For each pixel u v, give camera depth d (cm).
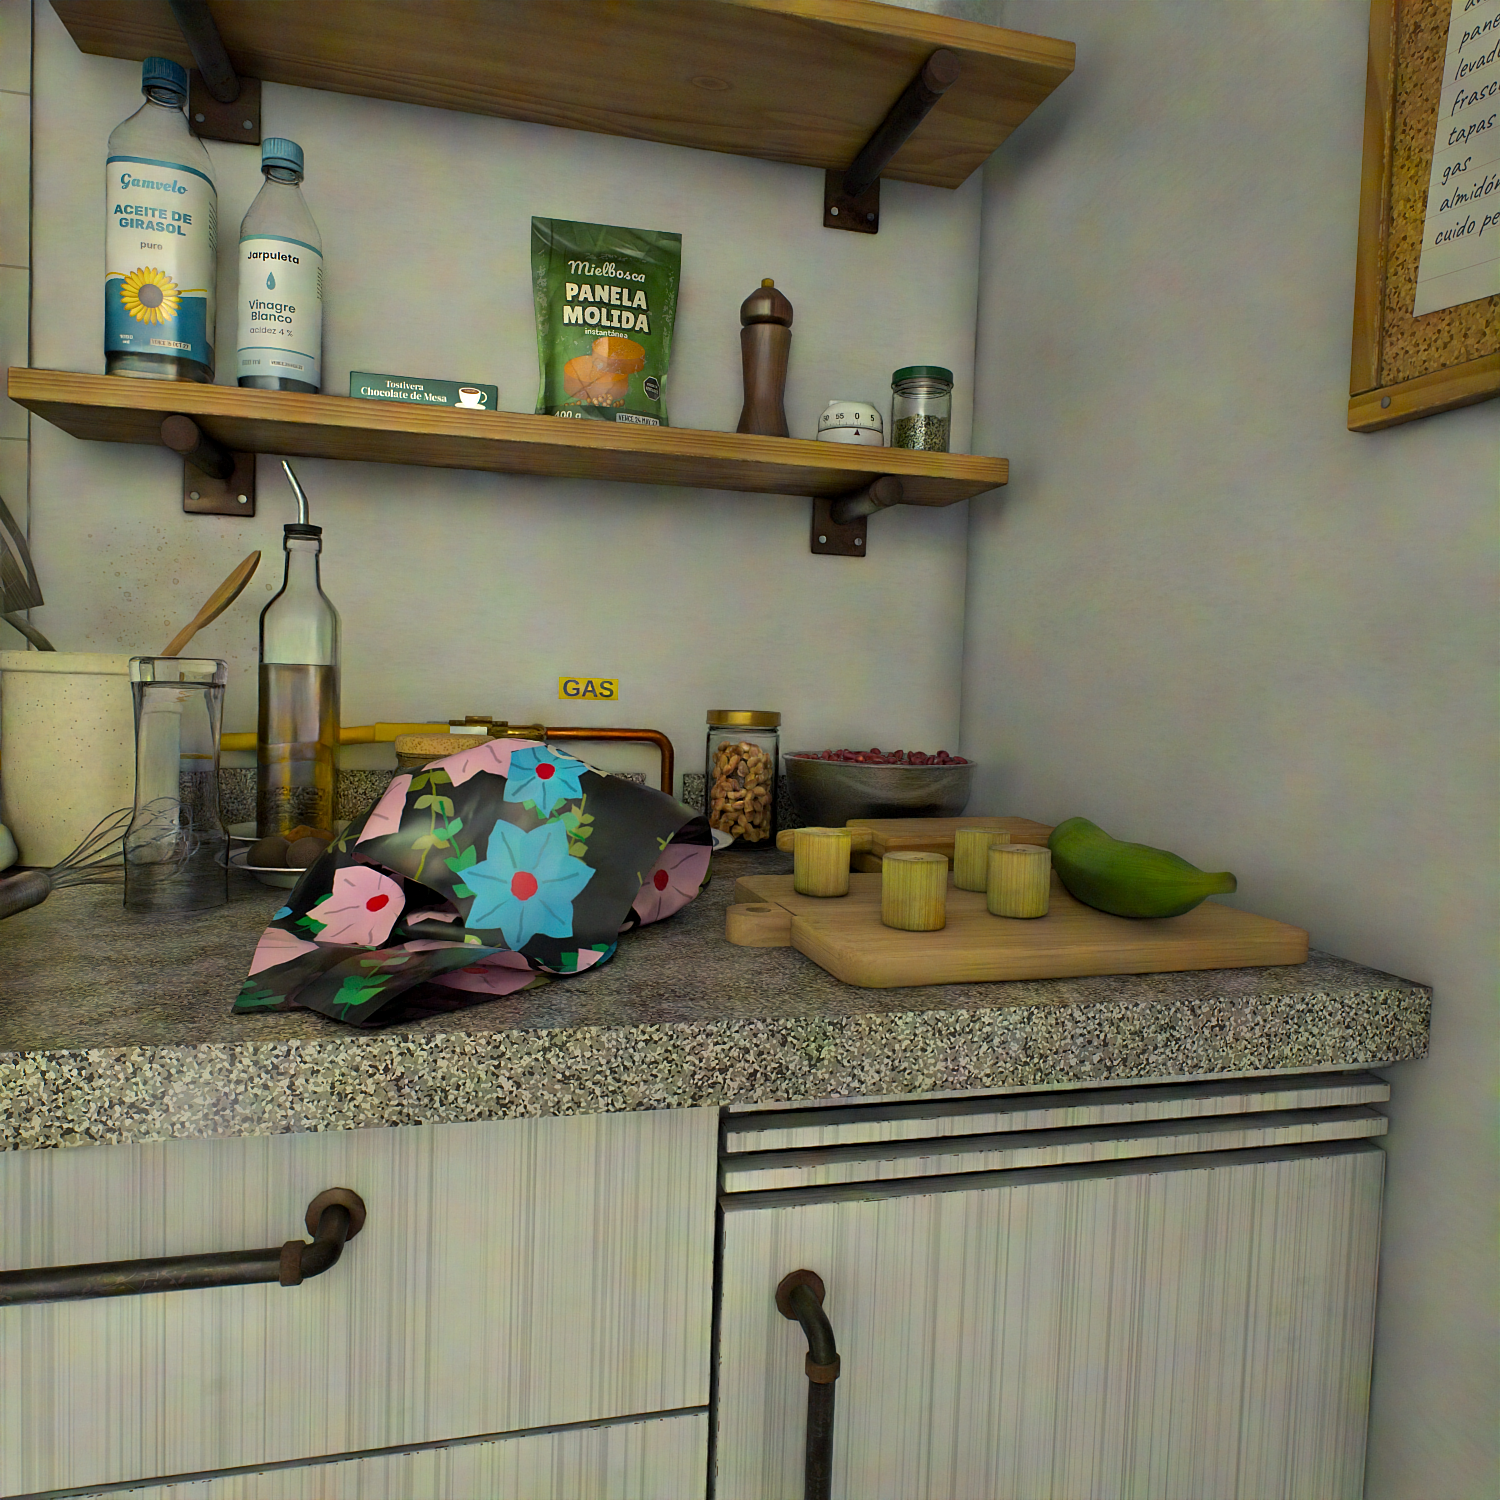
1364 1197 61.6
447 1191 48.8
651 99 99.4
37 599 74.8
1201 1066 56.0
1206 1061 56.1
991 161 114.3
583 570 108.0
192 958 56.9
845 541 113.8
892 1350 54.7
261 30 90.5
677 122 103.4
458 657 105.5
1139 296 87.8
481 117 103.3
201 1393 46.7
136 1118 43.6
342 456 100.1
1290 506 70.9
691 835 66.0
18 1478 45.0
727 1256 52.3
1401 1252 61.1
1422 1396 59.5
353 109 100.5
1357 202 65.9
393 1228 48.3
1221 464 77.7
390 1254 48.3
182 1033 45.3
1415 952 60.7
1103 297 93.0
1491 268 55.6
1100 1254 57.5
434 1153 48.6
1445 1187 58.5
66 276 95.5
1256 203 74.6
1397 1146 61.6
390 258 102.0
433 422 89.5
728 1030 49.6
